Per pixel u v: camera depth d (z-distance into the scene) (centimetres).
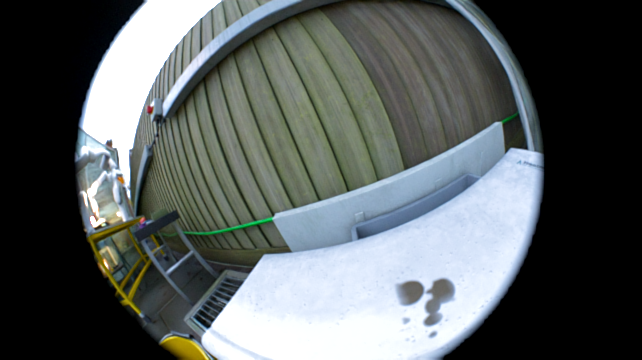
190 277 54.8
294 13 30.8
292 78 39.0
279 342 6.9
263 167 47.4
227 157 50.6
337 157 42.6
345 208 32.8
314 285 17.1
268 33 36.1
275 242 54.7
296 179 46.0
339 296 13.5
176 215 48.0
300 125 42.3
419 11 19.4
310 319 10.6
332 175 43.3
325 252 25.0
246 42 38.1
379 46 30.8
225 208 56.3
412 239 17.4
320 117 41.0
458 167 24.1
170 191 68.9
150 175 78.2
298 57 37.5
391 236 21.0
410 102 33.3
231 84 43.3
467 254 7.4
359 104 37.5
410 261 13.6
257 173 48.9
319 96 39.4
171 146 58.8
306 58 36.9
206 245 70.5
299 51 36.7
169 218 43.3
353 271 17.3
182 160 57.9
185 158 56.0
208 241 68.1
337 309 11.3
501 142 15.7
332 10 29.8
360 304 10.9
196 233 66.2
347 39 33.1
